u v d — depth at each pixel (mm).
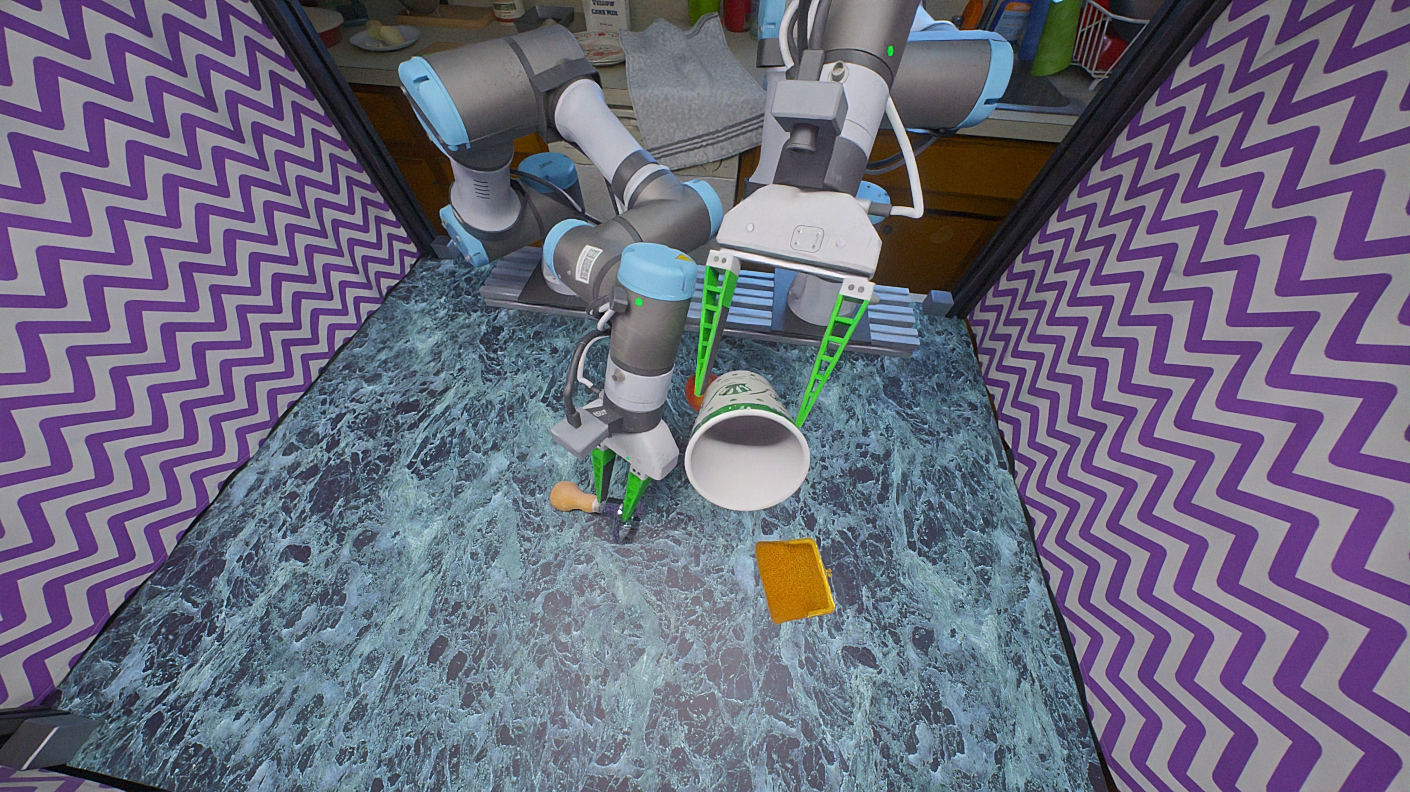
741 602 503
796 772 415
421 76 334
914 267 1434
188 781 407
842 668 465
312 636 478
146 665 460
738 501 300
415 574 517
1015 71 1221
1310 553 300
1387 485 269
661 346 325
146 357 487
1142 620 410
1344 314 299
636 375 340
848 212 266
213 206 525
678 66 1103
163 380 503
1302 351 317
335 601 499
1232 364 362
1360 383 289
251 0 527
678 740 428
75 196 417
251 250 573
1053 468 532
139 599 497
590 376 697
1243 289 363
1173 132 447
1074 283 543
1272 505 323
